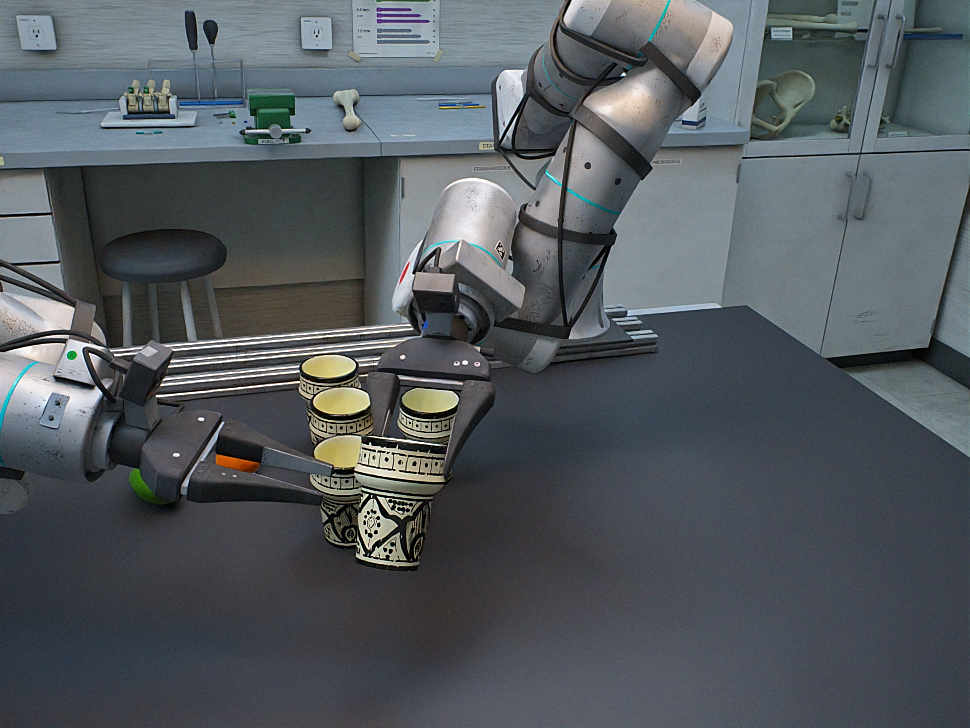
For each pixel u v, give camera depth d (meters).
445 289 0.921
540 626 0.968
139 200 2.713
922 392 3.172
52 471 0.810
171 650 0.920
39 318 0.948
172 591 1.001
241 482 0.808
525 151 1.465
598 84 1.093
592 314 1.559
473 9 2.802
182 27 2.603
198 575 1.026
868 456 1.307
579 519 1.146
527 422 1.366
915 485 1.242
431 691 0.882
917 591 1.040
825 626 0.982
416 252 1.138
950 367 3.286
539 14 2.863
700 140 2.458
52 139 2.137
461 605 0.995
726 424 1.380
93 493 1.165
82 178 2.647
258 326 3.029
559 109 1.296
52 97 2.567
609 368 1.543
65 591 0.995
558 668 0.914
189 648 0.924
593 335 1.559
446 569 1.049
